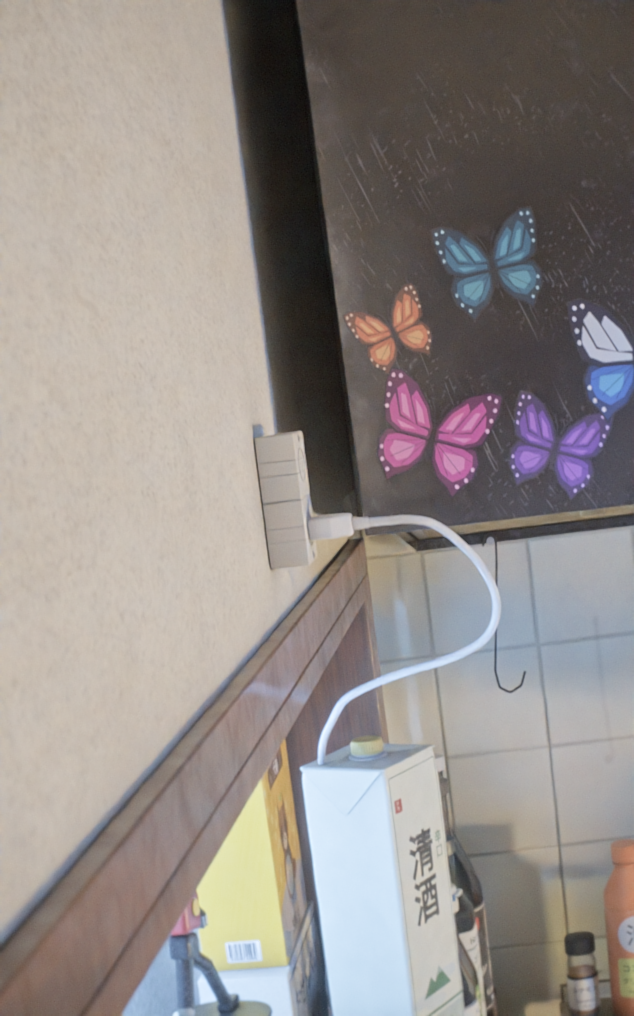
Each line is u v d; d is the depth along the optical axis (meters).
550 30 1.156
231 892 1.459
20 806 0.519
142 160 0.840
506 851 1.821
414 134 1.175
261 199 1.300
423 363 1.188
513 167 1.168
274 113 1.462
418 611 1.809
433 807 1.324
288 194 1.496
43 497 0.591
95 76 0.749
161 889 0.637
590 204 1.164
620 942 1.707
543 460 1.183
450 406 1.188
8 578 0.538
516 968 1.830
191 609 0.835
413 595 1.808
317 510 1.428
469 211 1.175
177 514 0.828
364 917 1.295
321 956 1.667
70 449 0.636
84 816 0.591
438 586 1.803
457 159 1.173
